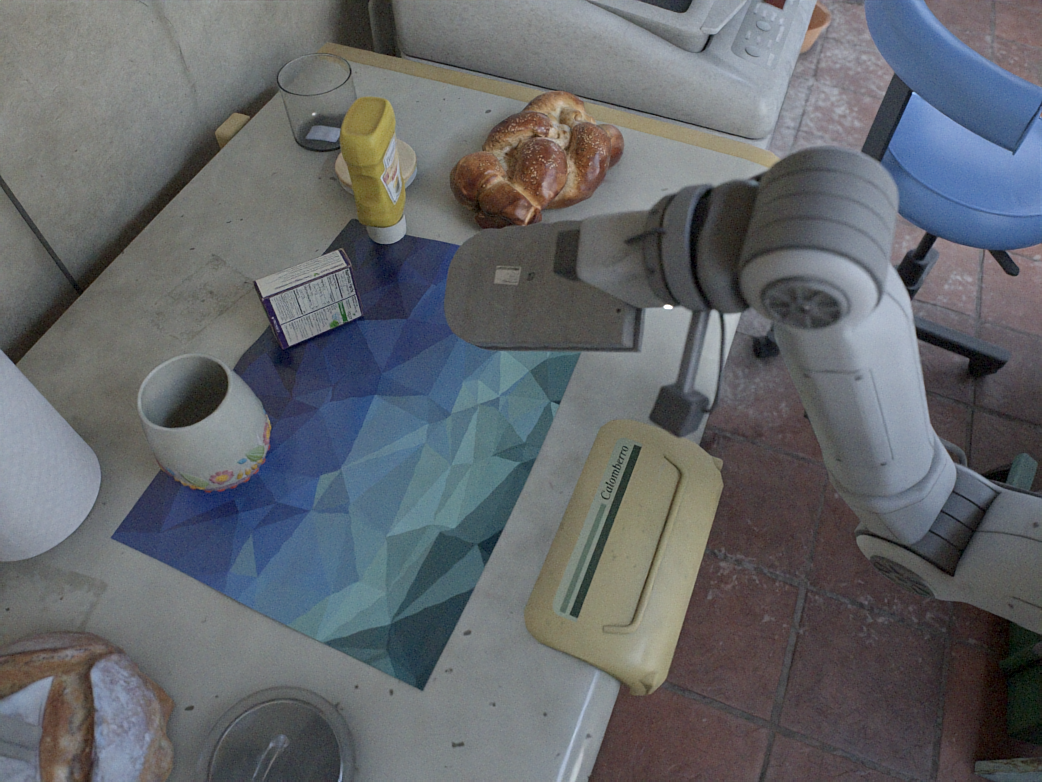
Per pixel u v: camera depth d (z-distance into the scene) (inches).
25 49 29.28
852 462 20.06
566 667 22.09
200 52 38.37
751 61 38.82
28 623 22.59
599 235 17.14
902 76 45.95
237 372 27.85
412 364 28.11
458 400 27.24
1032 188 51.24
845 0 110.74
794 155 14.70
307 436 26.33
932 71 43.59
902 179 53.23
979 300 77.21
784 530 62.67
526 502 25.04
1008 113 41.10
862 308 14.19
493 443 26.18
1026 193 51.02
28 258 32.70
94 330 29.12
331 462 25.75
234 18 39.83
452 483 25.38
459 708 21.39
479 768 20.50
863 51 102.88
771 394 70.36
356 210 32.85
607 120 36.38
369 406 26.93
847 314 14.40
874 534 24.11
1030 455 66.68
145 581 23.39
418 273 30.61
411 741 20.87
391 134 27.88
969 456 66.69
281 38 44.03
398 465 25.72
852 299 13.97
